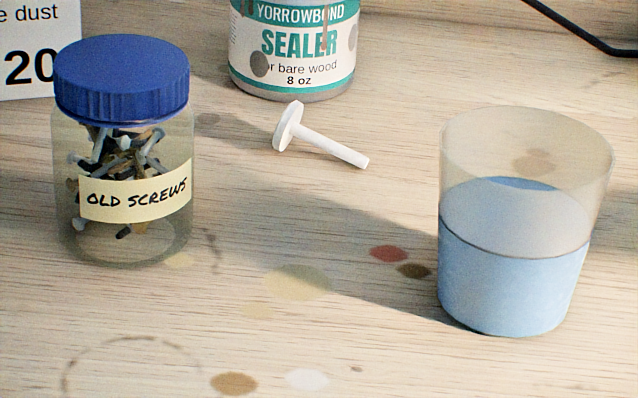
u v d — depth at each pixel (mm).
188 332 605
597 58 903
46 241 663
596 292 654
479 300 606
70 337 596
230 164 743
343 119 799
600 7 922
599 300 649
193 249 665
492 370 595
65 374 573
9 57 777
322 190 724
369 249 675
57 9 771
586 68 887
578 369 599
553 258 588
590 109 833
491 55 896
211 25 909
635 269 675
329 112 806
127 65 617
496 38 921
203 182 723
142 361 584
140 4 933
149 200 624
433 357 600
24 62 782
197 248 666
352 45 820
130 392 565
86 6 924
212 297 630
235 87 828
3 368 574
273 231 684
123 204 621
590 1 920
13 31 770
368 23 930
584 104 839
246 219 693
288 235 682
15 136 755
